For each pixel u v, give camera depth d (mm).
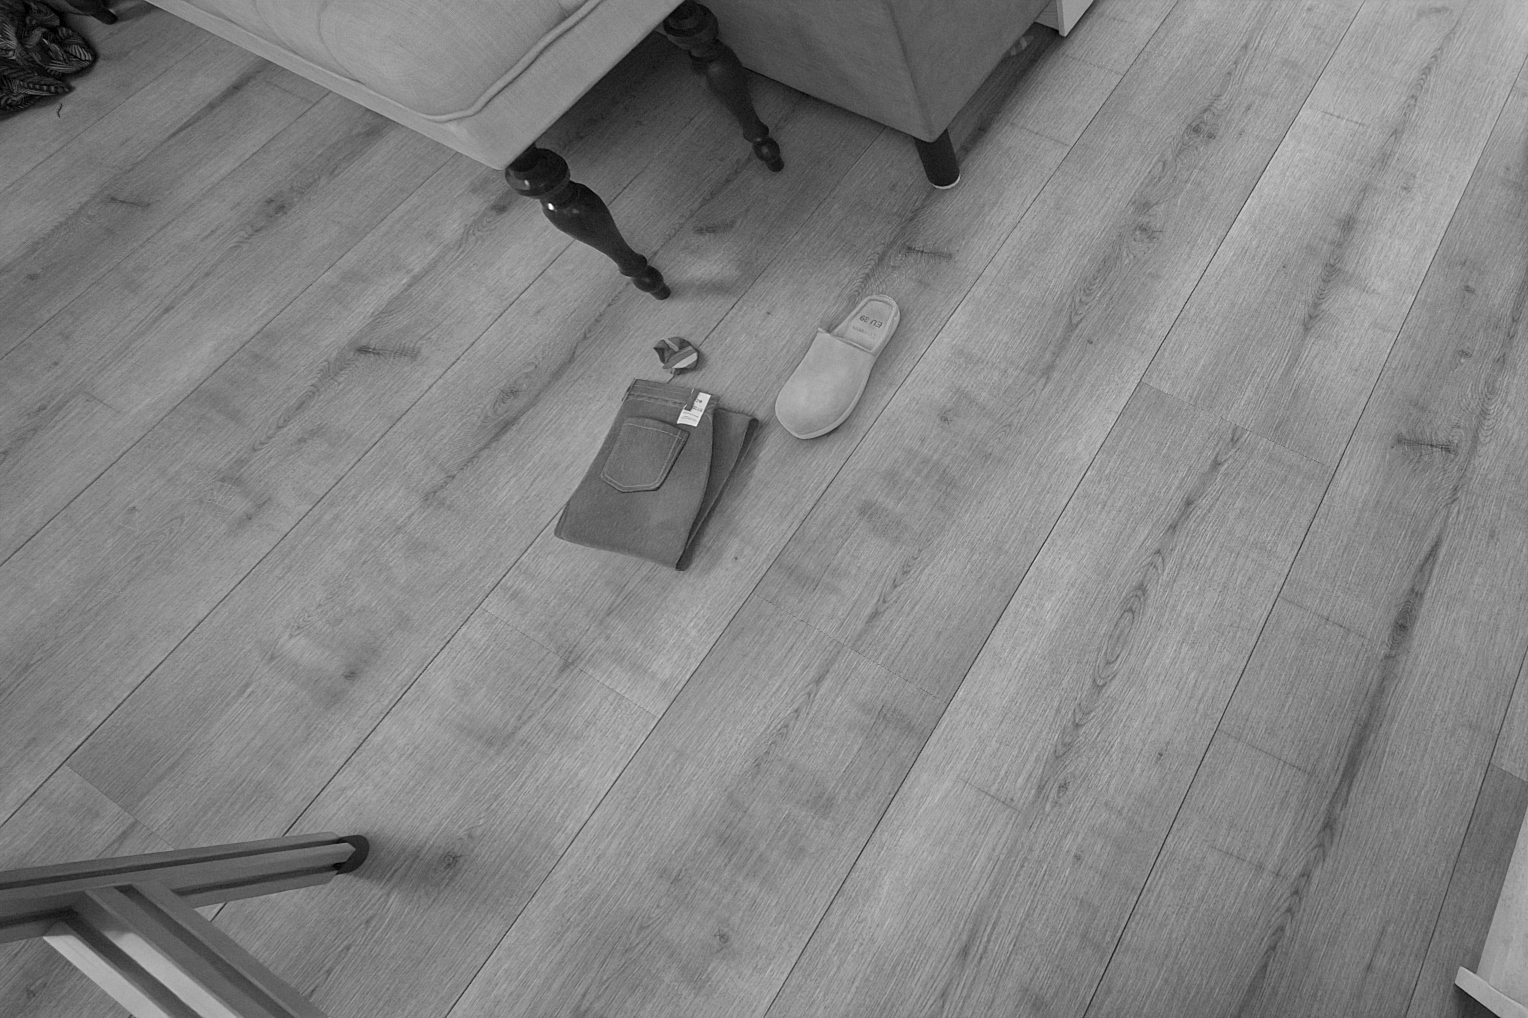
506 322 978
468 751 783
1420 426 912
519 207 1047
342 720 796
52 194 1062
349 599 844
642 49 1159
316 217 1044
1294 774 769
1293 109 1103
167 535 874
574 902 731
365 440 917
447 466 903
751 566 854
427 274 1007
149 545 869
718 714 795
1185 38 1158
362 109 1118
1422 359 946
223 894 633
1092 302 982
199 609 841
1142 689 801
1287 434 910
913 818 756
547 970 711
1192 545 859
